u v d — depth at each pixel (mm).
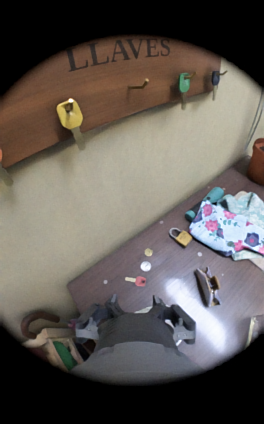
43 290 344
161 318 190
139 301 346
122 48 138
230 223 431
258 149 467
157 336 105
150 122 243
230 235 410
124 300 350
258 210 444
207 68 218
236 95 337
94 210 289
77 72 132
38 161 177
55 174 201
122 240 431
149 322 123
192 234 422
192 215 448
